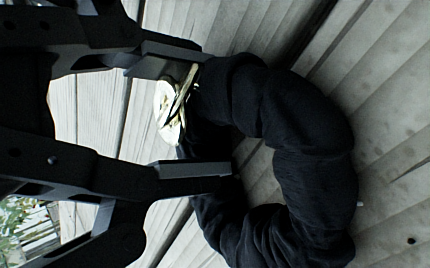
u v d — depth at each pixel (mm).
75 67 138
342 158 112
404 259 119
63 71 134
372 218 124
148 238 352
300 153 106
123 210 120
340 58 115
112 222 117
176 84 145
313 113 107
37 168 98
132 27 133
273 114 112
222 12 155
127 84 280
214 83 130
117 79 289
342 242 124
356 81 112
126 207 121
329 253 121
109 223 116
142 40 142
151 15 209
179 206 263
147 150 283
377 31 103
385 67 104
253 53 146
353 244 126
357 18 107
